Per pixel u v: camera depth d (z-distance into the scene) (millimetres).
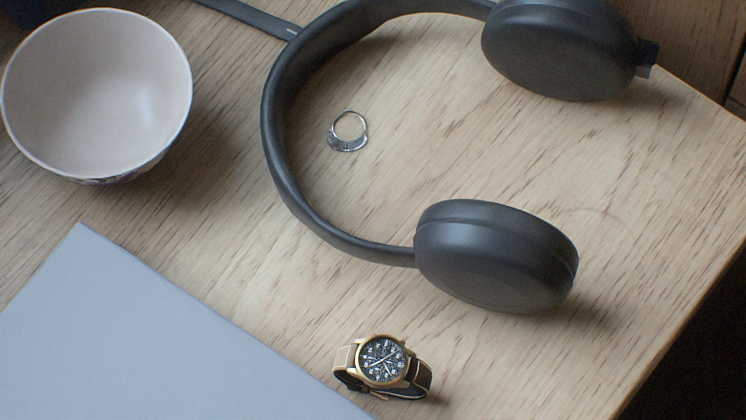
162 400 872
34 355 882
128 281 898
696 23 1048
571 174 949
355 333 912
